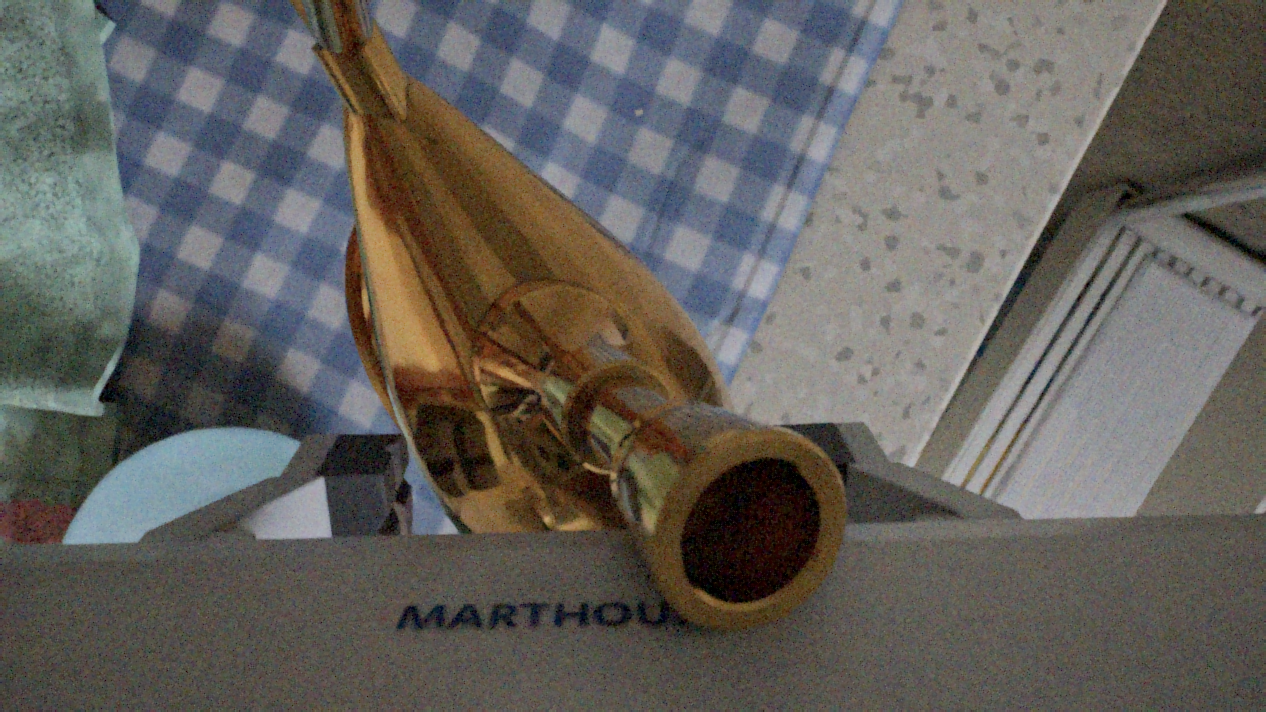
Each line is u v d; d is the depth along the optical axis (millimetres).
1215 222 656
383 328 153
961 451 668
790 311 331
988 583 96
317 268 335
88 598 95
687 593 87
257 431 314
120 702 81
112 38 332
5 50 315
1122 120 576
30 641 89
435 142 145
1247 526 106
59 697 82
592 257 152
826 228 329
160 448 317
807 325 331
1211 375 724
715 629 89
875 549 102
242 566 100
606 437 109
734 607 89
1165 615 91
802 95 326
